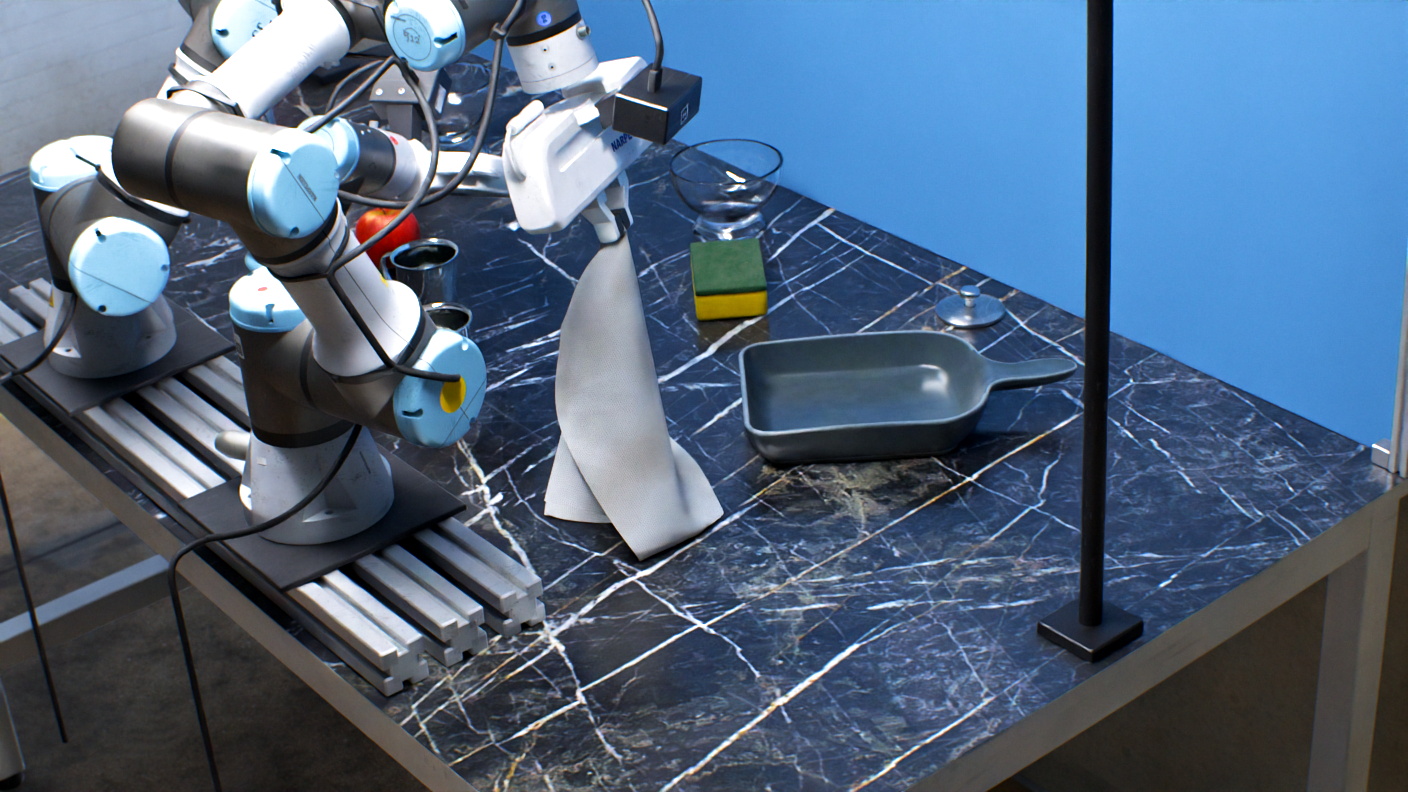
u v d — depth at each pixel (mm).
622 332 1896
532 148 1772
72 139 2166
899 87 2345
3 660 2947
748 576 1904
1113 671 1769
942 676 1766
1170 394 2113
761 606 1865
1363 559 1988
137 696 3194
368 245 1677
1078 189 2190
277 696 3176
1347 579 2013
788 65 2477
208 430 2095
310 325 1822
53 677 3245
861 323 2273
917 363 2165
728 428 2114
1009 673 1763
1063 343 2210
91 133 4614
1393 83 1841
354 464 1902
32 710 3178
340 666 1830
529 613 1853
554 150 1789
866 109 2400
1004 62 2208
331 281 1671
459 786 1708
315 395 1821
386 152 2134
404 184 2183
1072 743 2686
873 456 2045
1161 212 2113
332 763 3038
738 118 2584
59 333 2054
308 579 1863
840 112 2436
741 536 1956
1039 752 1762
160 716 3150
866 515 1971
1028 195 2250
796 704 1749
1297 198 1972
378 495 1921
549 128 1788
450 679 1806
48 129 4549
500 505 2025
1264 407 2081
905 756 1685
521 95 2854
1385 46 1834
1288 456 2005
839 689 1762
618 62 1892
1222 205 2047
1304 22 1894
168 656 3275
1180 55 2022
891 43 2330
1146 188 2117
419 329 1755
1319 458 1999
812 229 2464
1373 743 2279
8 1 4393
